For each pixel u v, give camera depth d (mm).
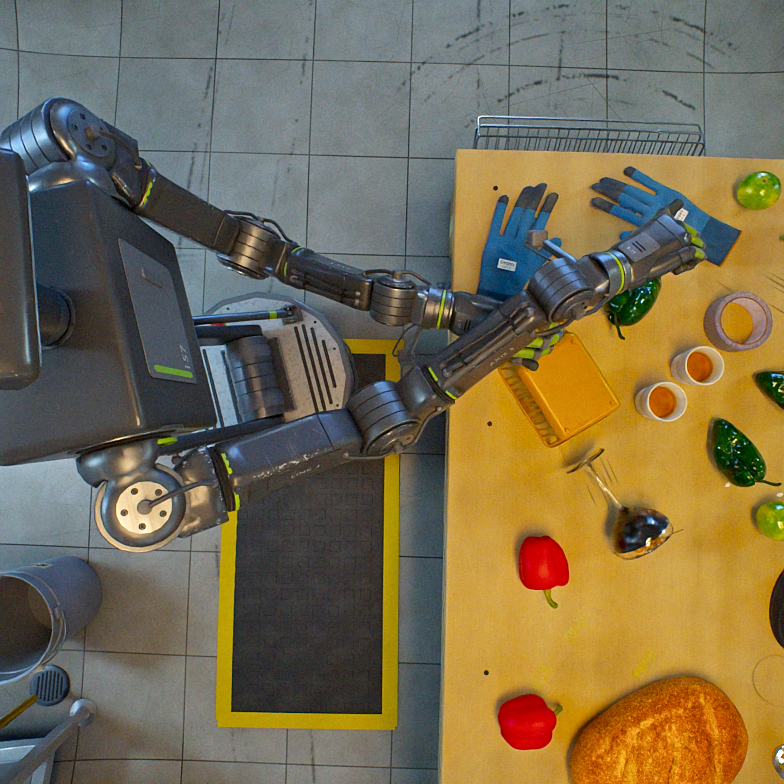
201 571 1785
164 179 752
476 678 929
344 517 1791
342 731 1756
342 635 1770
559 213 975
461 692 928
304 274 862
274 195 1856
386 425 727
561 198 977
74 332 580
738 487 947
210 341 1418
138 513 596
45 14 1893
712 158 981
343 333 1829
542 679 929
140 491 601
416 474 1802
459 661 931
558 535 943
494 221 965
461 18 1892
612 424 954
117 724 1757
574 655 932
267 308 1578
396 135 1868
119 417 575
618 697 927
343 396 1564
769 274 969
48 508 1797
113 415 575
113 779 1748
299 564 1782
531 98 1875
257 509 1792
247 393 1451
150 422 589
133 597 1780
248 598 1777
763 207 938
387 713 1757
